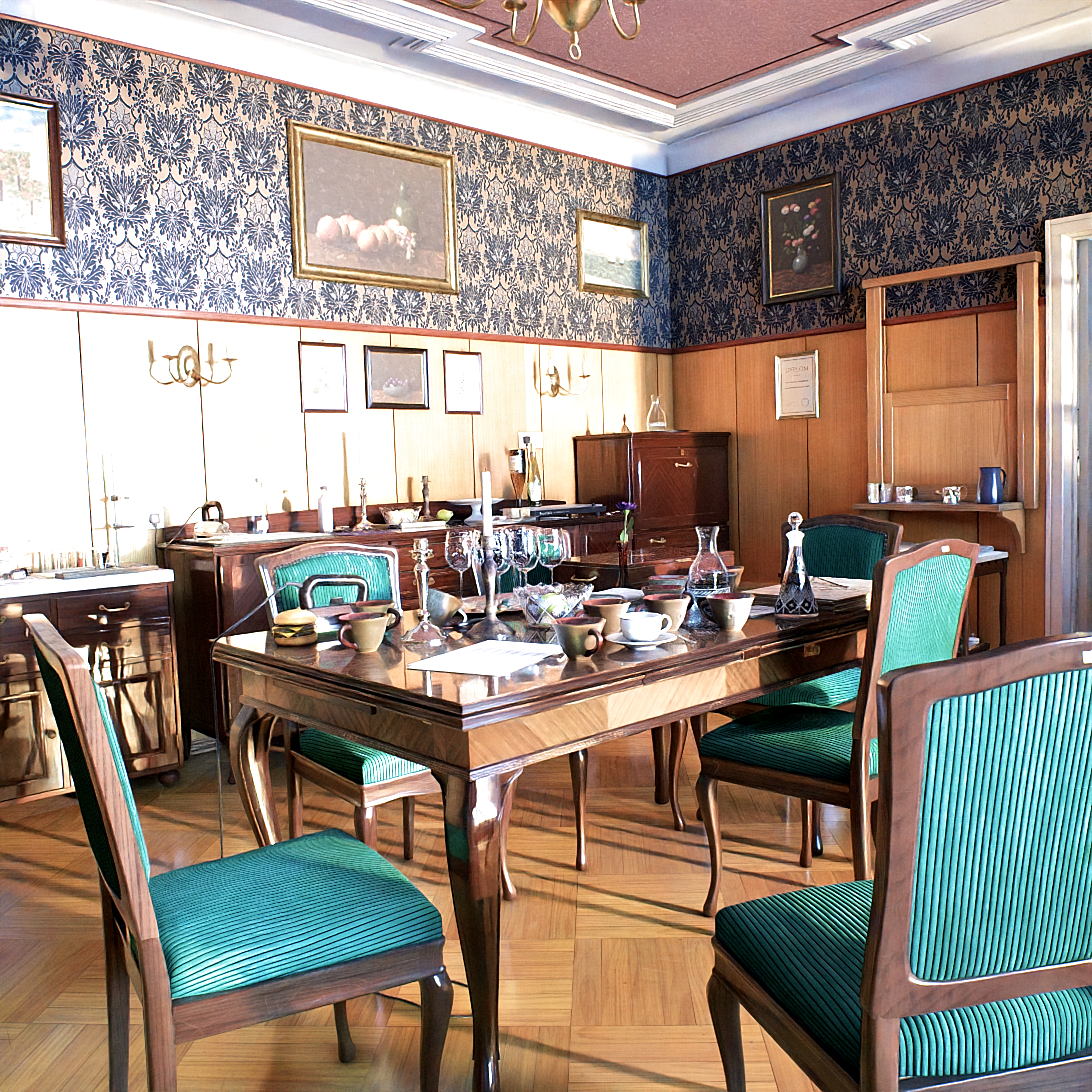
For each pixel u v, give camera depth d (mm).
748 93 5104
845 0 4133
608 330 5822
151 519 4037
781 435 5629
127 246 3980
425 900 1581
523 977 2270
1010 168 4600
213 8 3997
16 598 3364
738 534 5905
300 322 4472
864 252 5184
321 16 4113
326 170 4558
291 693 2221
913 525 5082
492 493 5261
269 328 4386
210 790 3708
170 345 3957
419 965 1552
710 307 5949
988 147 4666
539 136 5416
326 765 2513
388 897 1581
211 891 1568
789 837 3061
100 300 3918
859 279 5217
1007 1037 1167
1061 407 4505
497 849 1753
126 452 3991
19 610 3372
